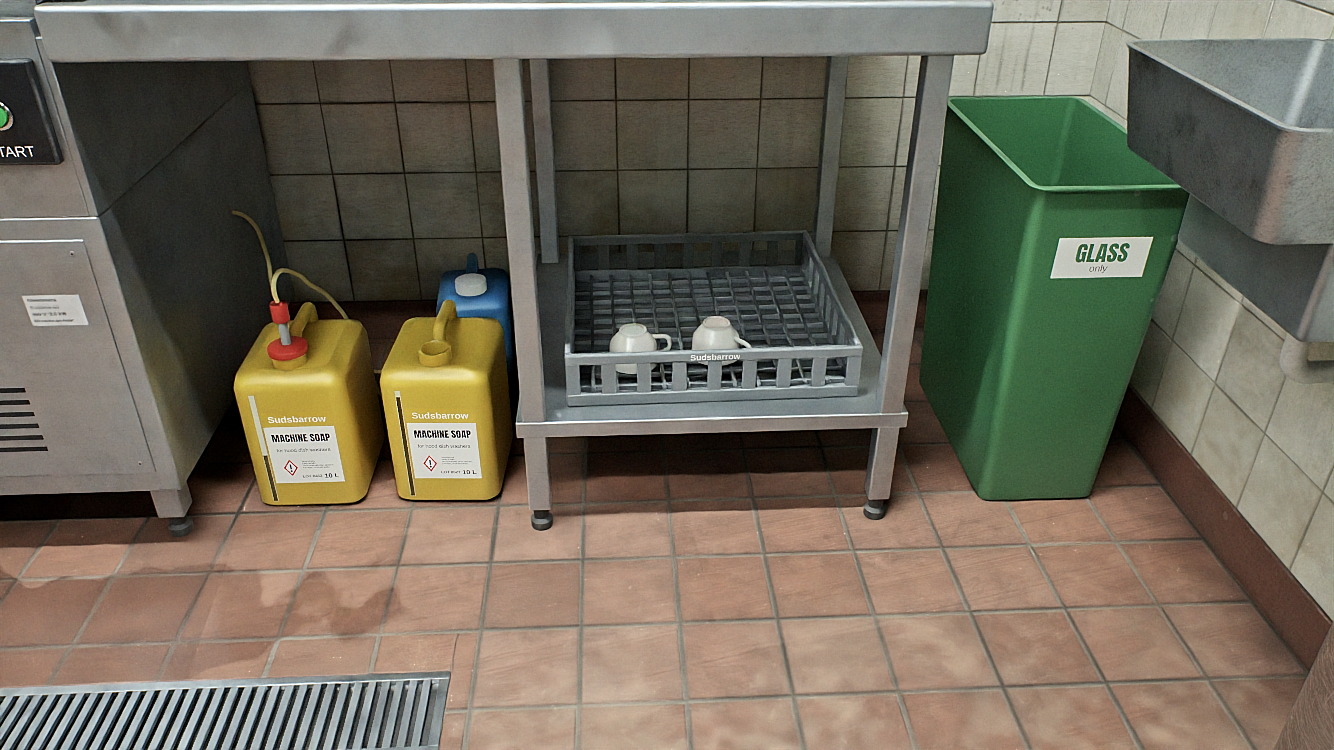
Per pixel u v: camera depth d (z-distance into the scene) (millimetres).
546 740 1412
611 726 1433
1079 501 1881
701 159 2209
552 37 1322
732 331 1811
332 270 2293
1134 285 1638
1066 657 1550
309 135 2132
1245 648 1567
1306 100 1352
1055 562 1734
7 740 1406
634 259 2123
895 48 1355
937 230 2034
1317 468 1501
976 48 1361
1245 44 1333
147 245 1577
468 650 1554
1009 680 1510
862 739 1417
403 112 2119
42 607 1627
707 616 1619
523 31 1316
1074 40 2122
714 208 2269
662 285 2123
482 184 2209
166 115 1655
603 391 1709
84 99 1399
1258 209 1080
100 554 1737
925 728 1434
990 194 1728
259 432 1755
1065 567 1723
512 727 1430
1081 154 1928
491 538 1780
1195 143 1185
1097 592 1672
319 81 2076
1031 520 1831
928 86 1426
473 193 2219
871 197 2277
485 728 1428
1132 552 1759
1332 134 1001
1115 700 1477
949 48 1359
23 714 1445
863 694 1488
